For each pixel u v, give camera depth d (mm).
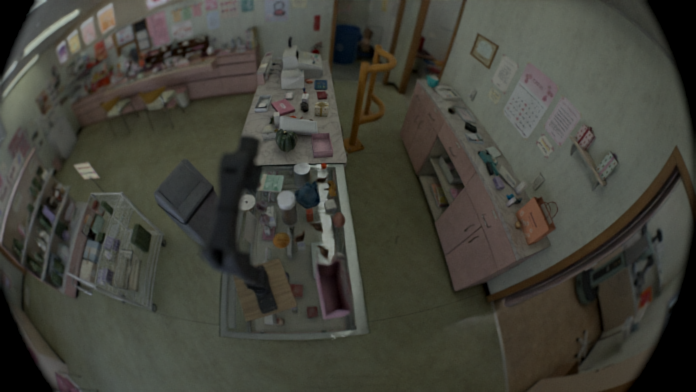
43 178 738
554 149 1038
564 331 1268
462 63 1938
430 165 2285
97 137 2471
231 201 473
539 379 973
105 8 1236
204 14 2317
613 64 395
